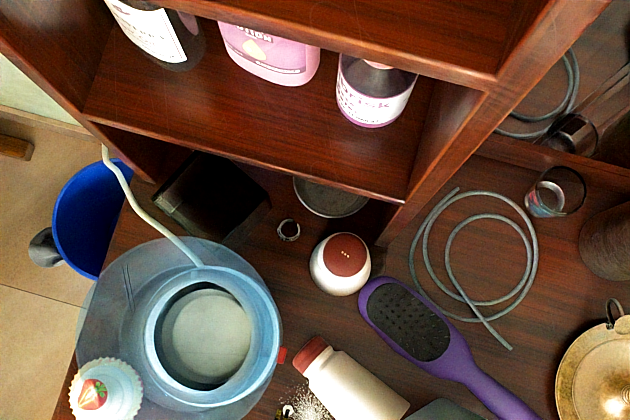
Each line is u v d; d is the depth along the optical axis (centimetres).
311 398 69.0
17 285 145.1
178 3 25.4
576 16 18.8
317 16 24.6
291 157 48.5
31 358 142.6
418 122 48.8
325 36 24.7
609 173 66.9
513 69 23.0
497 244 71.4
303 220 72.0
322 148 48.5
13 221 147.4
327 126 48.8
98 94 49.3
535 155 67.8
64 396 69.2
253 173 72.9
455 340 68.3
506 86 24.5
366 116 45.1
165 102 49.2
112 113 49.1
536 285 70.7
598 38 42.7
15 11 37.0
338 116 48.9
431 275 70.6
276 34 25.6
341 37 24.5
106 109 49.2
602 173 67.5
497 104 26.3
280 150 48.6
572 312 70.2
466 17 24.6
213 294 67.6
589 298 70.4
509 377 69.2
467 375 67.7
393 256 71.3
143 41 45.3
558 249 71.3
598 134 57.5
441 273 71.0
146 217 71.3
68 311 144.1
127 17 42.1
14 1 36.6
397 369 69.4
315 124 48.8
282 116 49.0
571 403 67.9
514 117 59.0
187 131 48.8
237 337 67.1
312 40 25.3
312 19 24.6
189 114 49.0
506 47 23.4
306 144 48.6
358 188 48.1
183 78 49.5
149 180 71.2
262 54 44.4
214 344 67.0
